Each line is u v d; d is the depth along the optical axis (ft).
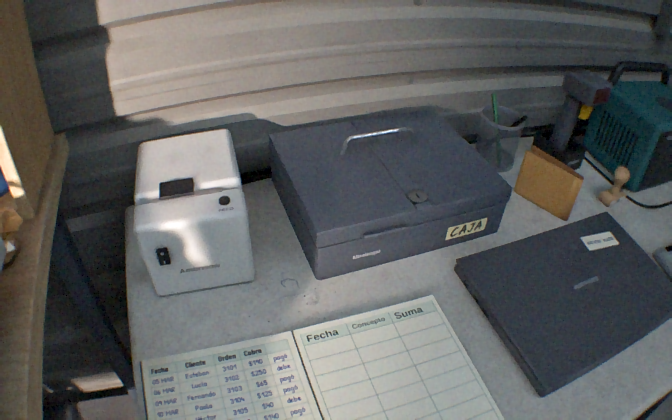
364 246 2.067
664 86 2.852
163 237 1.758
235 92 2.348
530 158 2.468
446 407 1.616
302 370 1.724
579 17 2.791
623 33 2.952
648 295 1.955
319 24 2.261
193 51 2.121
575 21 2.767
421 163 2.308
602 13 2.847
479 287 1.997
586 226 2.325
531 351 1.743
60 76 1.920
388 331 1.875
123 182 2.433
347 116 2.686
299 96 2.567
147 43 2.024
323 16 2.272
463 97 2.878
